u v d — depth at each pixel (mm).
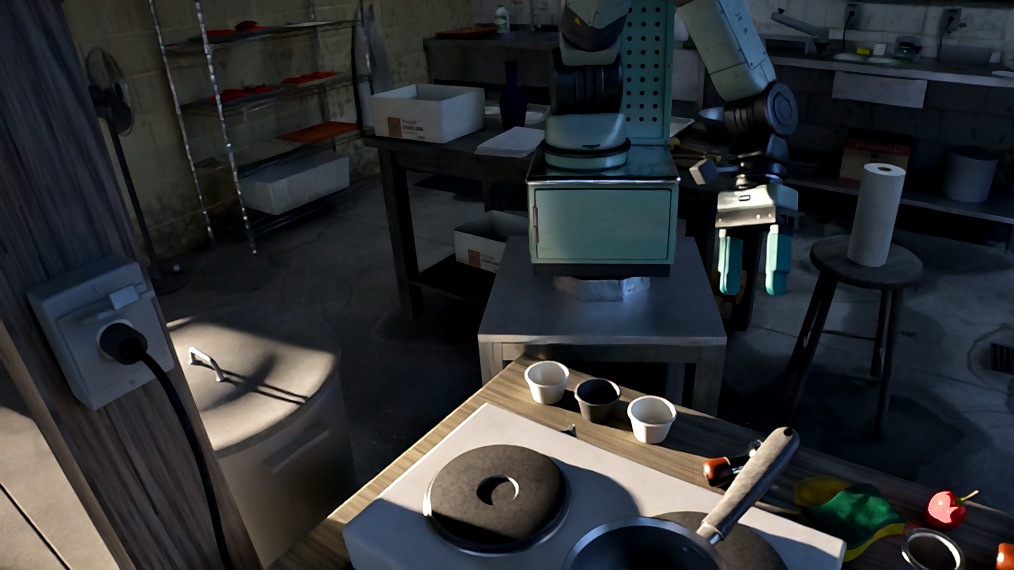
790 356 2346
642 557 556
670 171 1042
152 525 680
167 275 3113
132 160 3101
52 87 502
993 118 3316
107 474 623
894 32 3429
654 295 1159
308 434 1105
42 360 546
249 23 3148
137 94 3038
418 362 2411
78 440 590
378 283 3016
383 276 3082
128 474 643
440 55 4598
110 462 623
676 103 4398
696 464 803
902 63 3122
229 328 1330
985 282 2801
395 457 1945
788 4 3697
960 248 3144
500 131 2315
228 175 3605
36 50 486
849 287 2809
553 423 889
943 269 2935
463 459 710
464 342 2526
